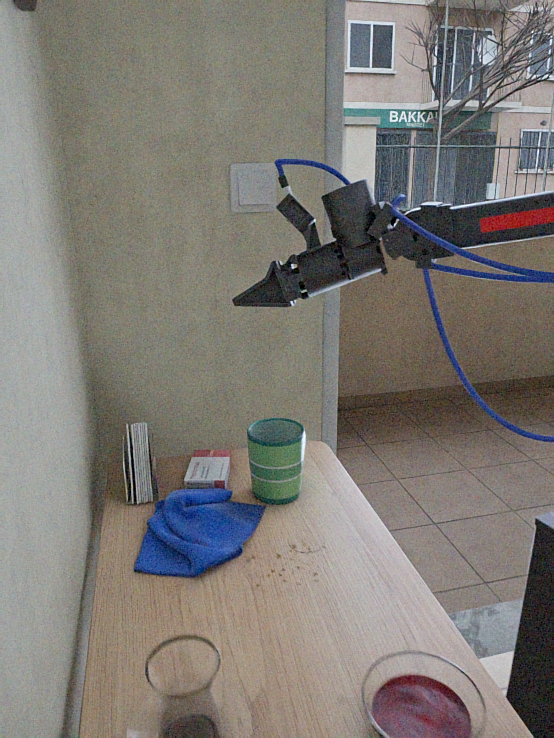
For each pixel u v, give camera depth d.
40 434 0.550
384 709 0.486
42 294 0.621
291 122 0.945
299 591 0.669
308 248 0.708
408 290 2.954
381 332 2.995
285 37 0.901
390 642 0.591
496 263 0.587
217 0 0.862
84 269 0.944
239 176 0.944
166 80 0.882
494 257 3.008
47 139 0.740
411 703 0.491
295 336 1.070
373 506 2.173
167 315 1.001
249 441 0.834
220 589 0.674
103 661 0.572
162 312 0.998
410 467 2.461
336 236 0.698
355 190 0.669
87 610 0.728
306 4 0.892
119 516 0.825
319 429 1.146
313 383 1.110
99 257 0.944
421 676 0.518
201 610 0.641
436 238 0.614
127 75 0.867
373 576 0.692
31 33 0.679
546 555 0.757
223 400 1.078
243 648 0.587
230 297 1.017
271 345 1.064
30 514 0.481
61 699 0.528
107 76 0.861
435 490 2.276
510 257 3.030
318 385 1.114
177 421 1.070
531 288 3.122
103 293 0.964
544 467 2.438
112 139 0.891
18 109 0.572
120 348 1.001
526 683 0.827
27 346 0.527
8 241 0.488
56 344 0.682
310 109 0.945
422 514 2.115
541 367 3.309
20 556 0.437
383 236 0.665
